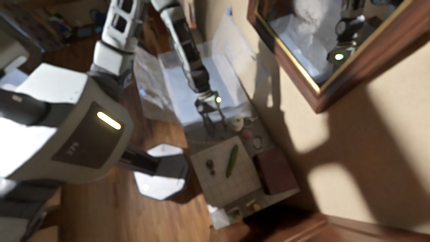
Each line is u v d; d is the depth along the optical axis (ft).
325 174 1.955
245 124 3.021
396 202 1.279
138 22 1.553
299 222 2.192
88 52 7.747
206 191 2.516
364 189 1.514
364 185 1.500
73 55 7.652
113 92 1.662
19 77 7.053
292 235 1.904
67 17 7.118
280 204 3.761
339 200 1.877
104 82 1.567
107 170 1.839
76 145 1.352
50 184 1.246
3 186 1.111
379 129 1.220
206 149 2.805
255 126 3.006
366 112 1.267
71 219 4.792
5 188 1.109
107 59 1.569
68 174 1.414
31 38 7.285
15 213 1.124
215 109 1.922
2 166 1.059
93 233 4.649
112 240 4.583
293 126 2.249
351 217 1.787
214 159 2.732
